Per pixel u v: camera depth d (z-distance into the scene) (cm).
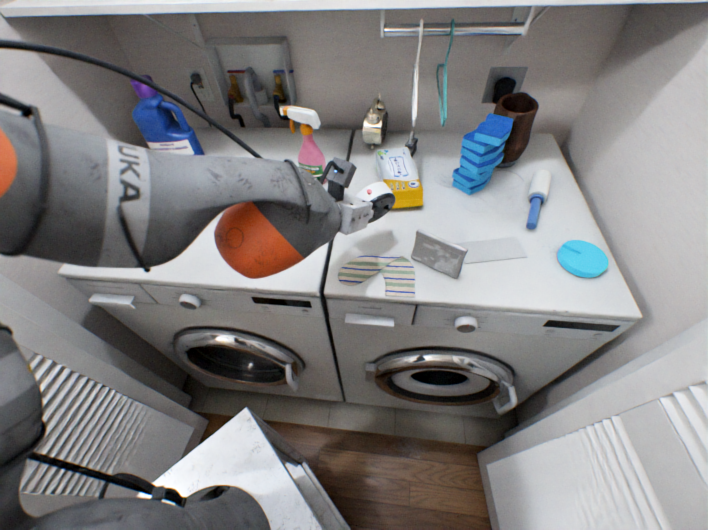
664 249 74.0
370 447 140.1
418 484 131.2
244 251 42.1
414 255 78.0
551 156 102.3
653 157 78.7
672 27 75.6
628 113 88.0
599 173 98.6
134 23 105.9
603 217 95.5
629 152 86.8
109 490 98.9
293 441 142.9
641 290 79.8
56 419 78.7
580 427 69.4
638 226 82.1
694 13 70.2
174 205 32.9
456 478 131.8
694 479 45.4
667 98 75.8
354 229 61.4
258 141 115.5
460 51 101.5
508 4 64.8
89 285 84.5
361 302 75.6
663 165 75.7
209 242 86.0
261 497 62.8
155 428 114.8
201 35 104.4
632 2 62.4
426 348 94.5
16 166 24.2
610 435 61.0
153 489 36.1
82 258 30.5
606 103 97.4
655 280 75.9
